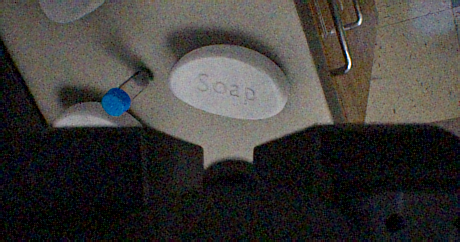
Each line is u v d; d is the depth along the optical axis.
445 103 1.239
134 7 0.369
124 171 0.089
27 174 0.090
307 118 0.371
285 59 0.351
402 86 1.254
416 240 0.078
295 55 0.347
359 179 0.079
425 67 1.208
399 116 1.300
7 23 0.419
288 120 0.377
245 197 0.061
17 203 0.091
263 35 0.347
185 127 0.415
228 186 0.065
